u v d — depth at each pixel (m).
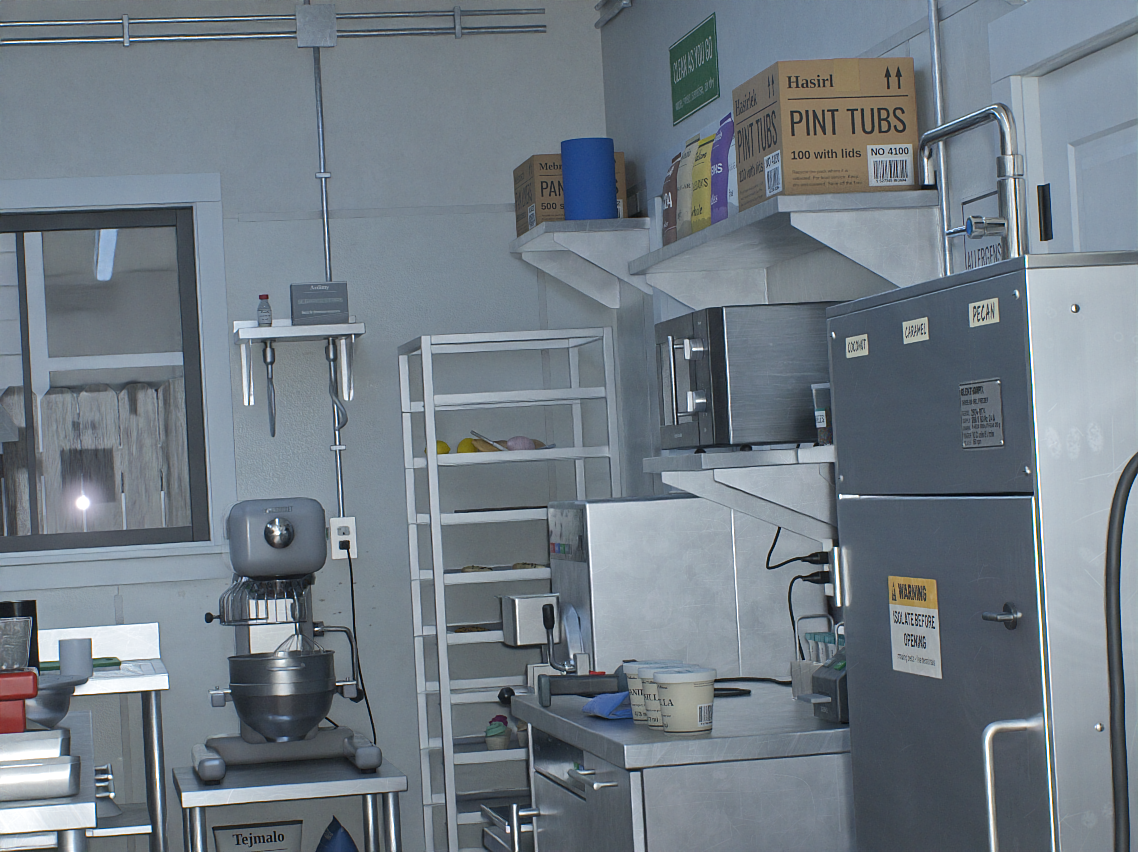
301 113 7.564
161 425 10.140
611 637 5.522
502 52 7.670
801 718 4.602
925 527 2.494
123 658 7.415
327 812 7.521
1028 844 2.263
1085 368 2.211
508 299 7.653
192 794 6.801
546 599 5.652
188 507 10.149
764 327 5.040
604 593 5.522
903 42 4.967
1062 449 2.206
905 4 4.948
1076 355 2.210
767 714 4.712
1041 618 2.210
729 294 6.024
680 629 5.548
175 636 7.461
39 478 10.058
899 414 2.562
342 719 7.536
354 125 7.590
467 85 7.650
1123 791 2.051
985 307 2.305
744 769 4.354
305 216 7.555
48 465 10.069
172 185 7.477
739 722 4.591
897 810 2.627
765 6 5.920
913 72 4.834
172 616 7.461
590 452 7.125
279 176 7.548
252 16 7.525
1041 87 4.356
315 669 7.003
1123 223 4.056
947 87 4.738
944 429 2.432
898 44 4.993
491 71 7.663
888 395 2.593
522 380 7.654
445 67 7.640
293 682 6.968
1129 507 2.215
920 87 4.887
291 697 6.969
